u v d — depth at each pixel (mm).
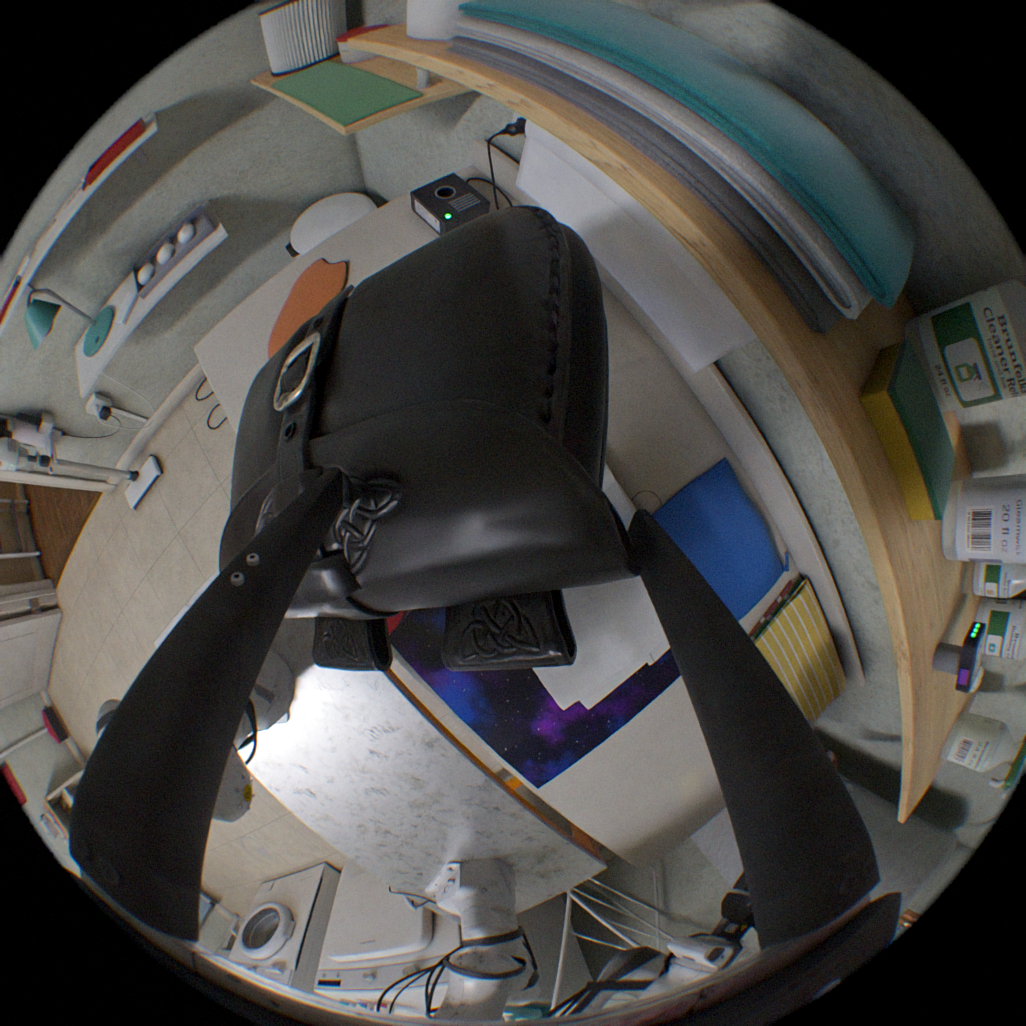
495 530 102
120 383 854
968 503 159
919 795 213
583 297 121
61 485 827
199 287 907
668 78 101
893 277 105
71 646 1120
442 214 496
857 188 99
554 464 95
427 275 129
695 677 79
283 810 1297
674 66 93
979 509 144
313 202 969
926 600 186
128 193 337
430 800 648
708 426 592
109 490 1190
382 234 533
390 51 149
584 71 125
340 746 631
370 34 139
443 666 533
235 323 500
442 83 348
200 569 1296
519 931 460
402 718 648
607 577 104
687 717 580
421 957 566
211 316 1076
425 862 640
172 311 883
